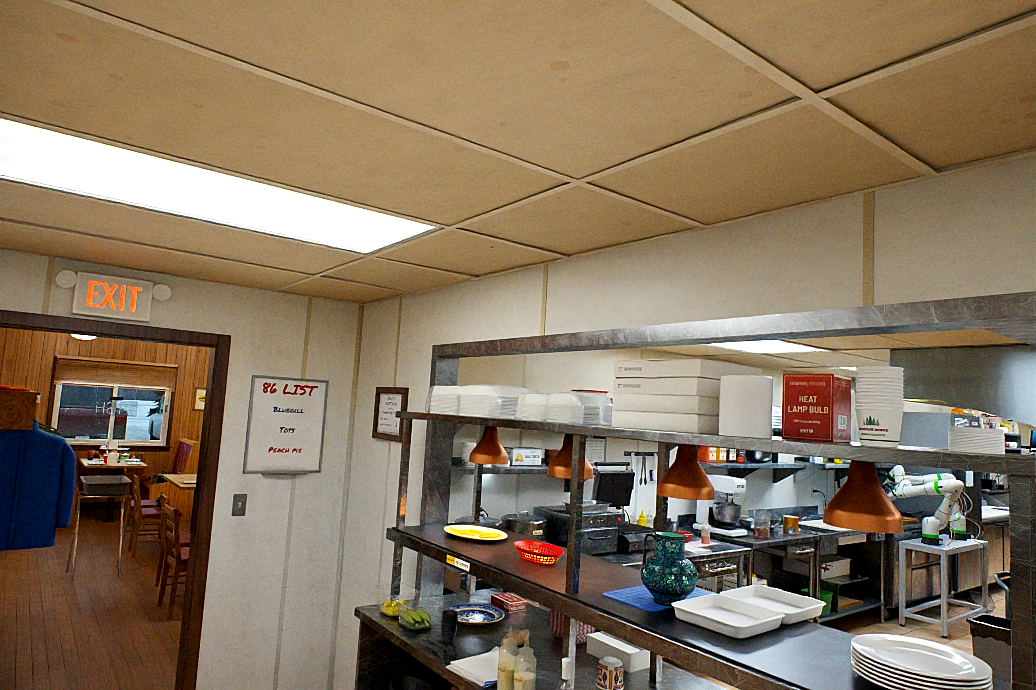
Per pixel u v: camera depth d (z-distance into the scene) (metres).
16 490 4.131
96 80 1.264
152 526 8.681
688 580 1.905
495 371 4.510
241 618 3.454
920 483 6.806
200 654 3.329
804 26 0.966
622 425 2.000
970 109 1.180
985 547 6.583
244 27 1.052
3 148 1.679
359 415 3.808
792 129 1.295
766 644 1.656
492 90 1.214
